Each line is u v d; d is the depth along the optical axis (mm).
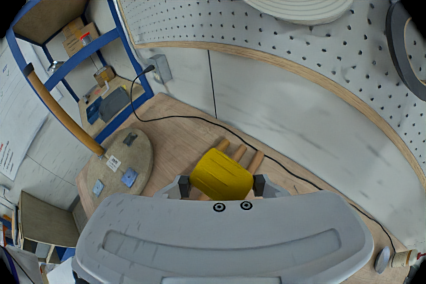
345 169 237
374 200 186
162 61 386
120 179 351
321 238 51
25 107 322
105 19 357
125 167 371
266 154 383
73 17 302
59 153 847
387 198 140
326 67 130
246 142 405
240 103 354
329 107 189
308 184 319
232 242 60
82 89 850
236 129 441
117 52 582
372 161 160
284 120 295
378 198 171
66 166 968
